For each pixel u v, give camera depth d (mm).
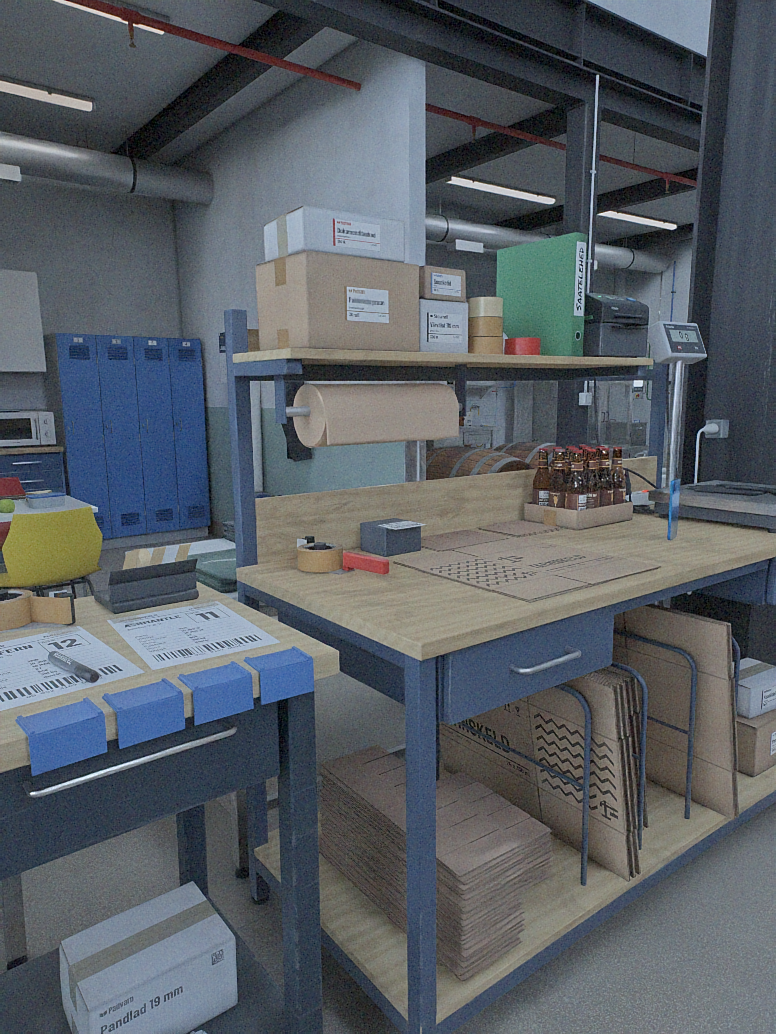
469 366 2069
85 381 5971
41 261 6132
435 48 3950
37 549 3248
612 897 1702
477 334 1896
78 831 984
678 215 8839
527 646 1388
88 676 1045
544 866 1707
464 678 1294
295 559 1818
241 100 5222
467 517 2184
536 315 2061
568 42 4620
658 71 5186
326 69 4634
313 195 4907
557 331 2009
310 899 1238
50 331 6236
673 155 6587
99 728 944
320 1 3501
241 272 5839
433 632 1253
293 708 1167
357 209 4540
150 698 990
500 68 4224
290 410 1604
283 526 1802
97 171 5519
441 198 7850
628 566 1681
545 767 1779
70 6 4004
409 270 1669
